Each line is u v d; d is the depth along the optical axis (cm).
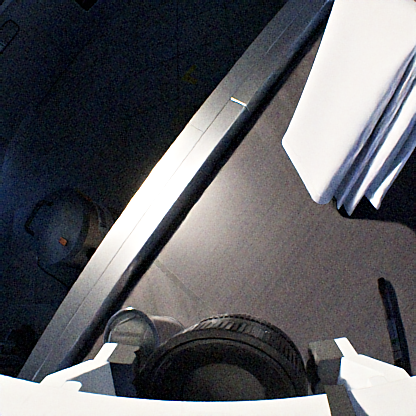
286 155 42.8
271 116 45.7
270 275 38.6
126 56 215.6
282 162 42.7
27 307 179.5
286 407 7.1
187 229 45.6
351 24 25.2
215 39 182.8
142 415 6.9
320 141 34.2
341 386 7.6
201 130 48.1
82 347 47.4
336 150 31.2
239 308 38.9
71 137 210.8
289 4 49.4
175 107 176.8
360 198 33.7
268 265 39.1
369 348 30.9
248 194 43.3
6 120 232.2
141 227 46.9
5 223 217.2
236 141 46.8
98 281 47.2
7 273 198.8
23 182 221.6
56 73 243.4
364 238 35.1
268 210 41.4
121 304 46.2
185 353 11.3
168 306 43.0
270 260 39.2
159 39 206.2
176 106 176.8
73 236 124.5
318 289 35.6
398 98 23.6
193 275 42.9
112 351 11.9
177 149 48.7
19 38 204.9
